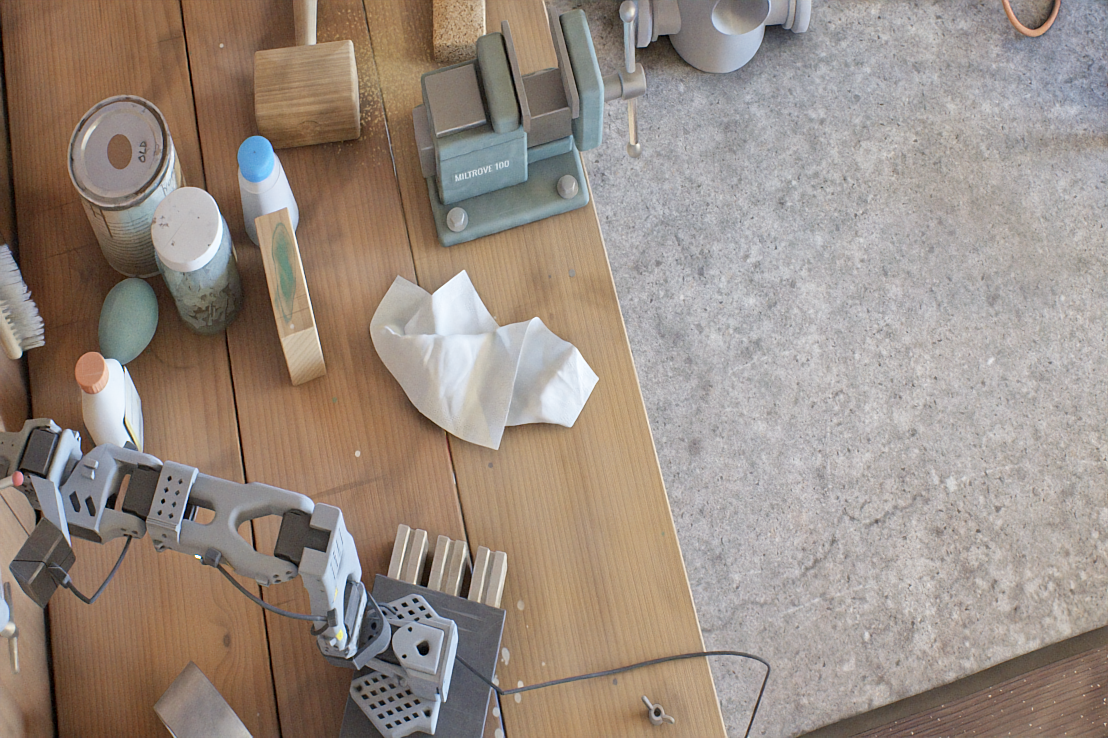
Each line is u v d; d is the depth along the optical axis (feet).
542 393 5.114
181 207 5.000
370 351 5.260
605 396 5.193
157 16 5.802
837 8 9.576
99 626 4.887
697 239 8.943
